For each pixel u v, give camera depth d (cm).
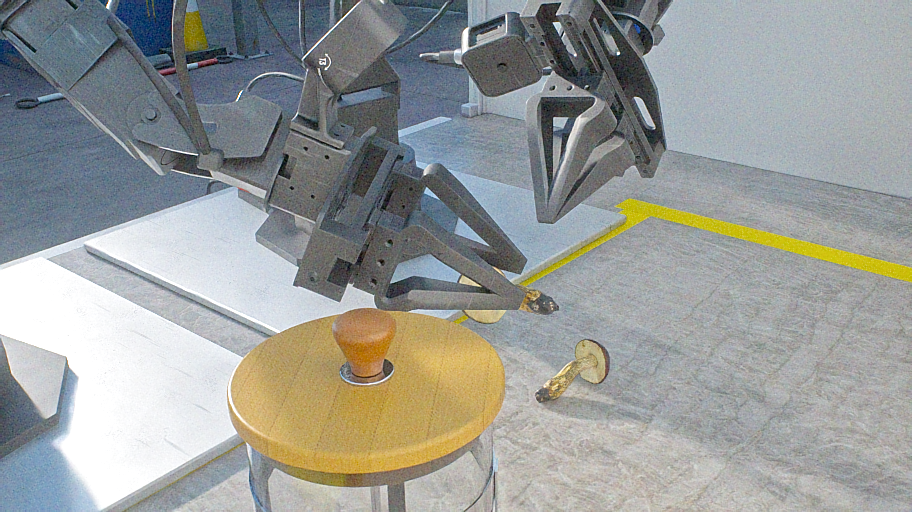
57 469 63.4
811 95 112.5
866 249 96.4
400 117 435.6
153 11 505.9
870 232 100.4
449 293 49.5
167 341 79.3
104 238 100.0
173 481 63.3
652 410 70.4
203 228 102.1
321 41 46.1
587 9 53.4
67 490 61.3
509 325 82.9
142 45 553.1
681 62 122.1
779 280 90.2
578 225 101.0
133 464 63.8
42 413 68.0
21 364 74.4
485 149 129.0
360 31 45.7
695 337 80.4
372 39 45.8
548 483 62.7
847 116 110.6
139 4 545.0
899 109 106.5
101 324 82.3
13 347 77.0
